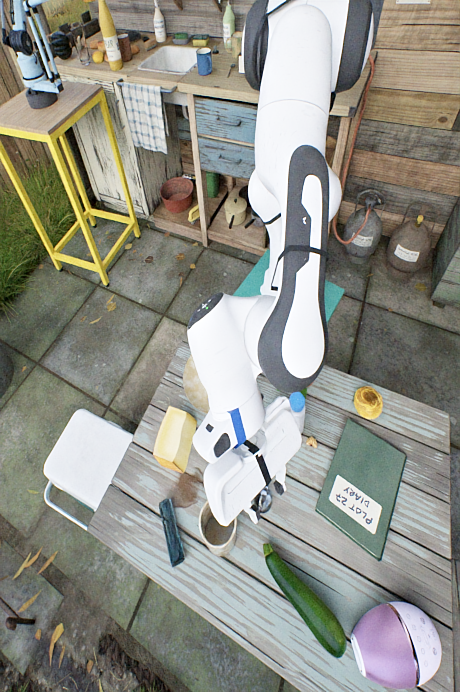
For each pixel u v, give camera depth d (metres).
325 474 0.755
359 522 0.679
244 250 2.194
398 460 0.739
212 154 1.847
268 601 0.637
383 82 1.710
